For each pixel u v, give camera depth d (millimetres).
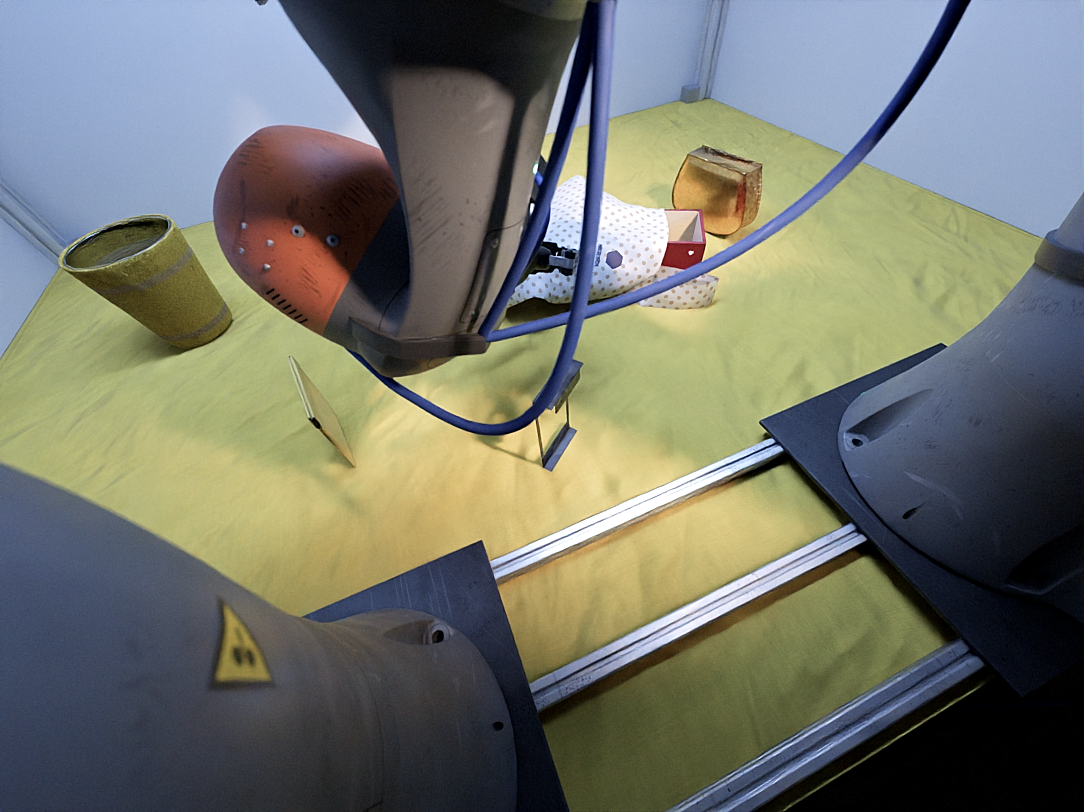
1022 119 662
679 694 354
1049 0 597
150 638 69
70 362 711
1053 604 344
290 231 222
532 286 602
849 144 912
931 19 720
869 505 410
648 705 351
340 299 241
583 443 518
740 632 378
